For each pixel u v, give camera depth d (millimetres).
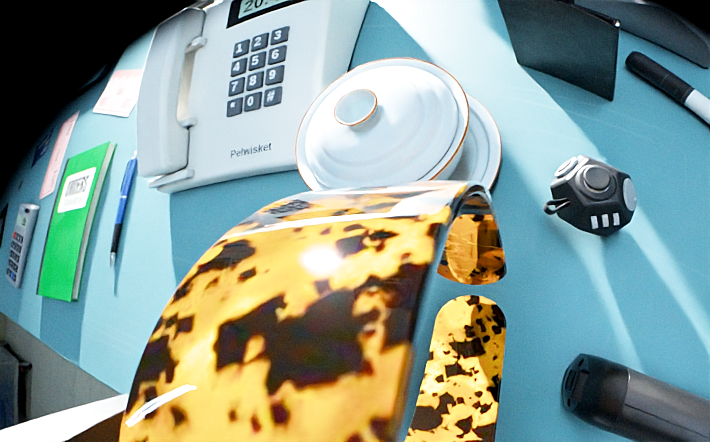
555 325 260
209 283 55
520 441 281
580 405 227
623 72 201
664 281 233
